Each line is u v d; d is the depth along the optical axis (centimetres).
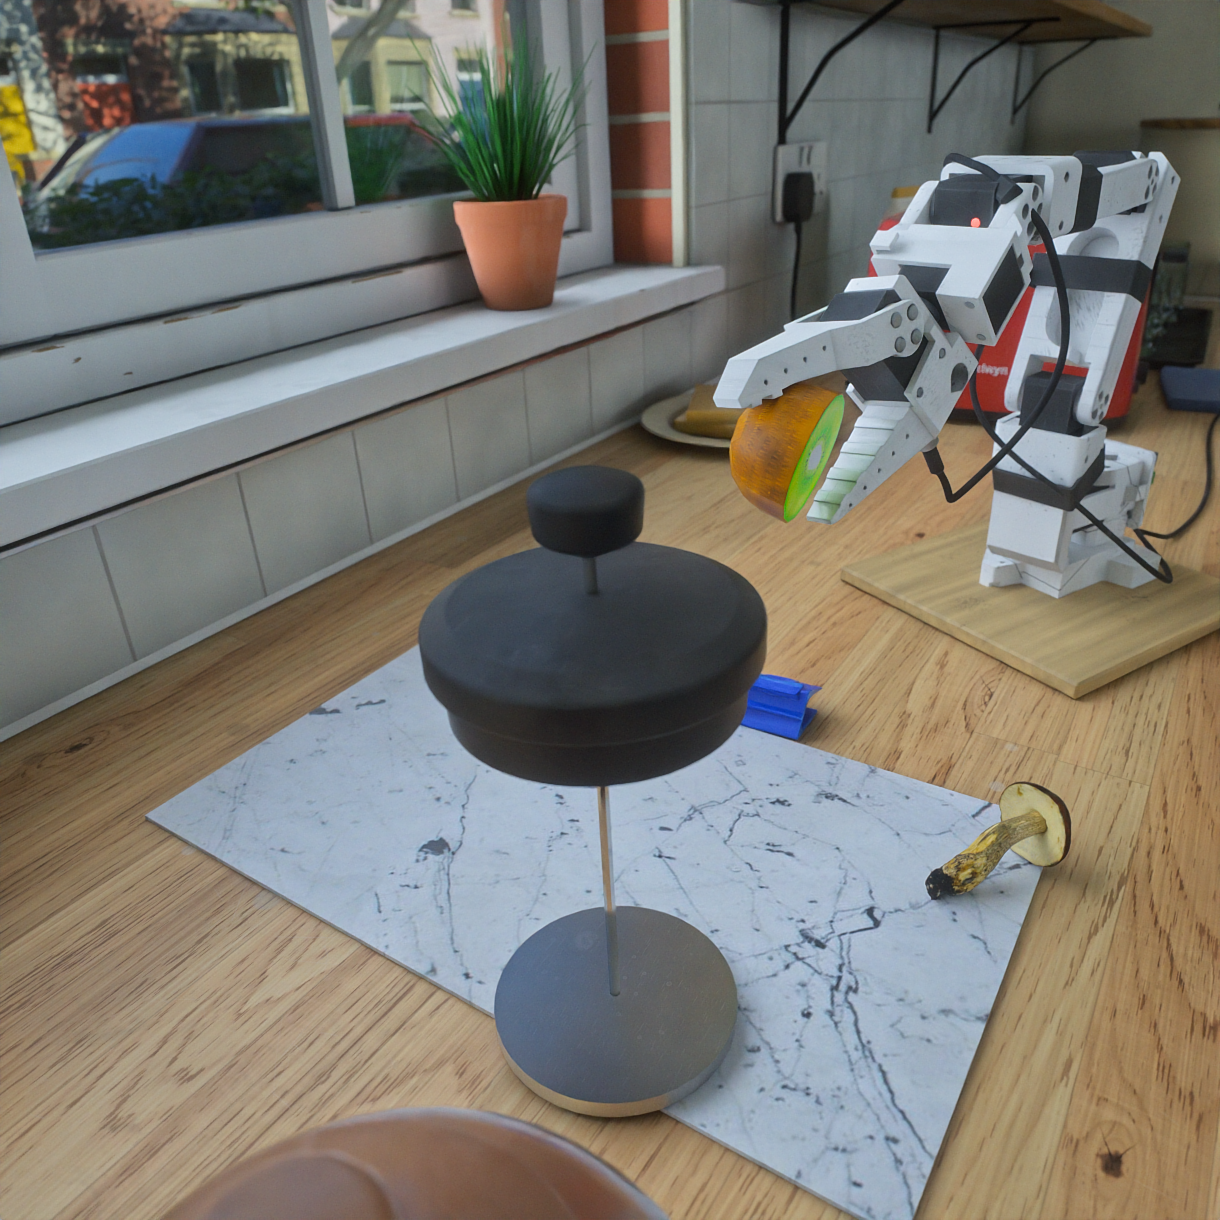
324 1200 13.0
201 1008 35.5
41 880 42.1
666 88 96.6
